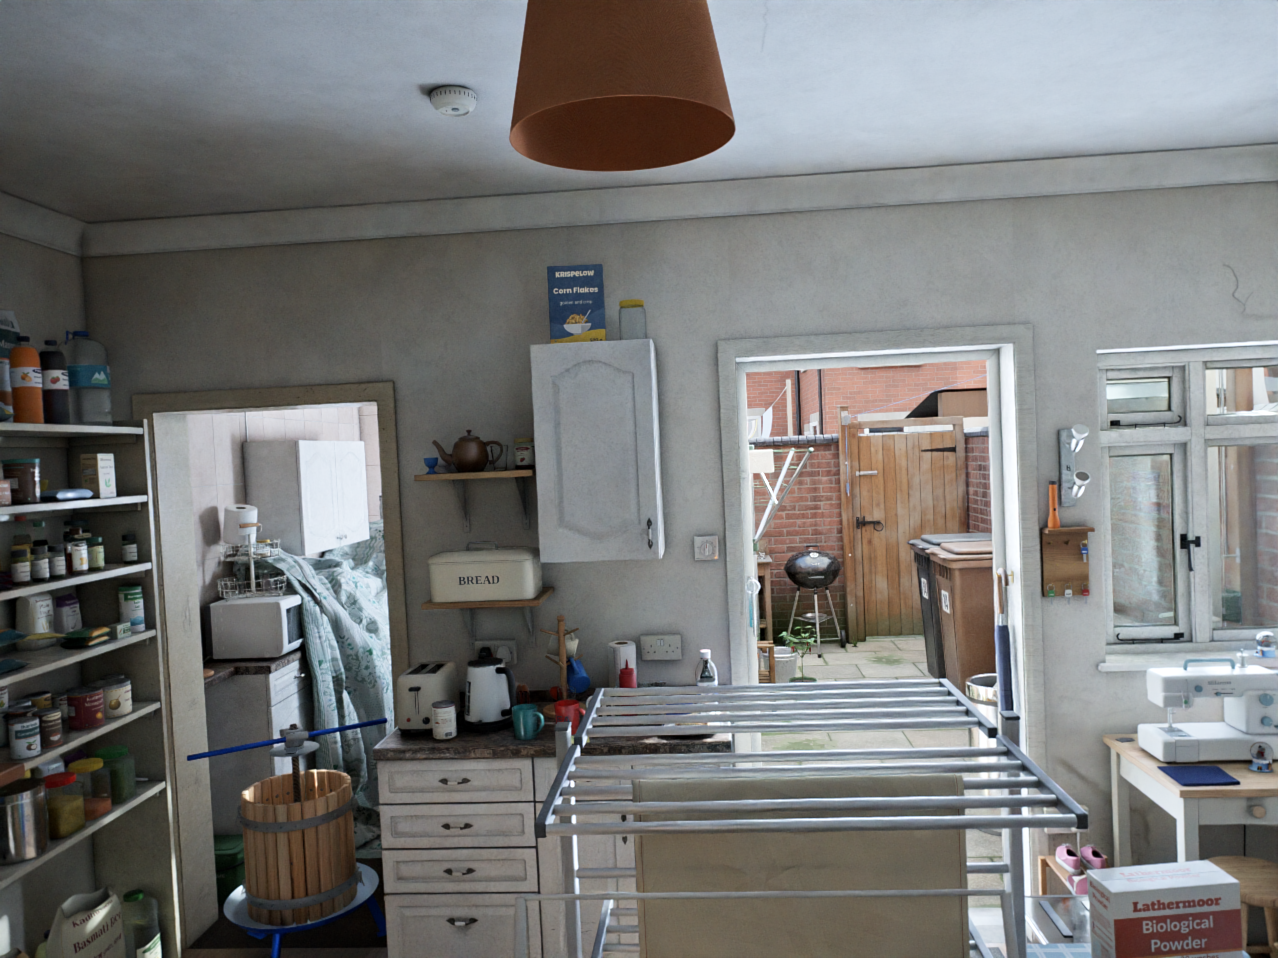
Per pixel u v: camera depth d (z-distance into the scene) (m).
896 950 1.293
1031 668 3.310
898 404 15.510
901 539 8.494
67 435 3.219
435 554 3.221
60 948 2.911
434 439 3.448
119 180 2.945
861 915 1.293
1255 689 2.963
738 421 3.365
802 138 2.844
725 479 3.360
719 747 2.891
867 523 8.495
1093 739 3.318
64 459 3.379
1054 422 3.287
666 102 1.370
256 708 4.094
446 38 2.060
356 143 2.706
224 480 4.493
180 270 3.494
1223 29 2.200
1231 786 2.760
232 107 2.396
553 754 2.930
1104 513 3.431
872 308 3.317
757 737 3.560
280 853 3.303
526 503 3.427
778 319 3.342
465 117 2.541
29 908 3.115
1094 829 3.330
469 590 3.150
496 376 3.423
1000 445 3.454
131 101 2.328
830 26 2.088
